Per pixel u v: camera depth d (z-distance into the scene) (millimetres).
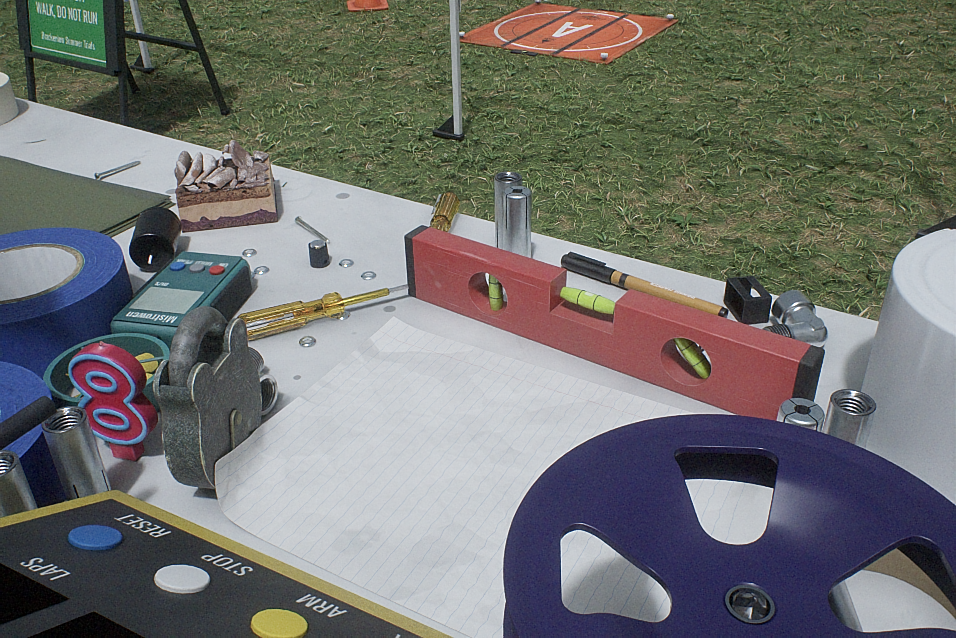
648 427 327
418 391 584
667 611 433
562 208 2521
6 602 330
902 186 2574
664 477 306
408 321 657
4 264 662
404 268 725
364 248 755
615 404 568
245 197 784
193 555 398
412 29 4157
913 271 491
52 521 403
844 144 2866
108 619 332
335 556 467
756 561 289
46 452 488
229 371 491
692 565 288
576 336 606
